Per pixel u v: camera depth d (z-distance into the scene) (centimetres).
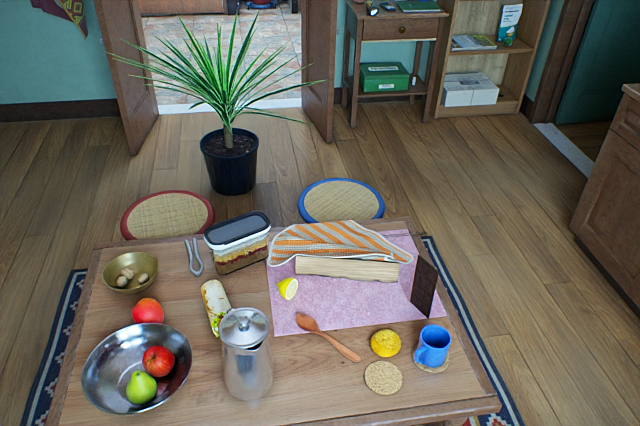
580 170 274.0
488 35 315.6
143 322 125.9
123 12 254.5
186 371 116.3
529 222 238.0
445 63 294.8
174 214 175.2
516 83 319.9
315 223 164.1
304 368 121.7
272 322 132.4
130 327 121.6
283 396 115.8
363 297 139.6
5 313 188.6
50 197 244.9
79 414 111.2
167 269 146.8
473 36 309.0
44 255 213.3
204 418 111.2
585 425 158.9
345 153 282.6
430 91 299.3
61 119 305.4
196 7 460.4
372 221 166.1
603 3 269.4
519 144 294.6
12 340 179.2
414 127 307.8
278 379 119.2
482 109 319.9
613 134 191.4
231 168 237.0
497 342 183.2
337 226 162.2
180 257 150.8
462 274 210.0
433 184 260.8
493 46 296.9
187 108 320.0
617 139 189.6
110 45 238.1
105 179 257.8
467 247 223.2
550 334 186.6
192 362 114.2
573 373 173.7
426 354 119.8
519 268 213.5
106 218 233.4
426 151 286.2
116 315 133.1
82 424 109.5
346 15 291.4
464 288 203.8
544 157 284.3
